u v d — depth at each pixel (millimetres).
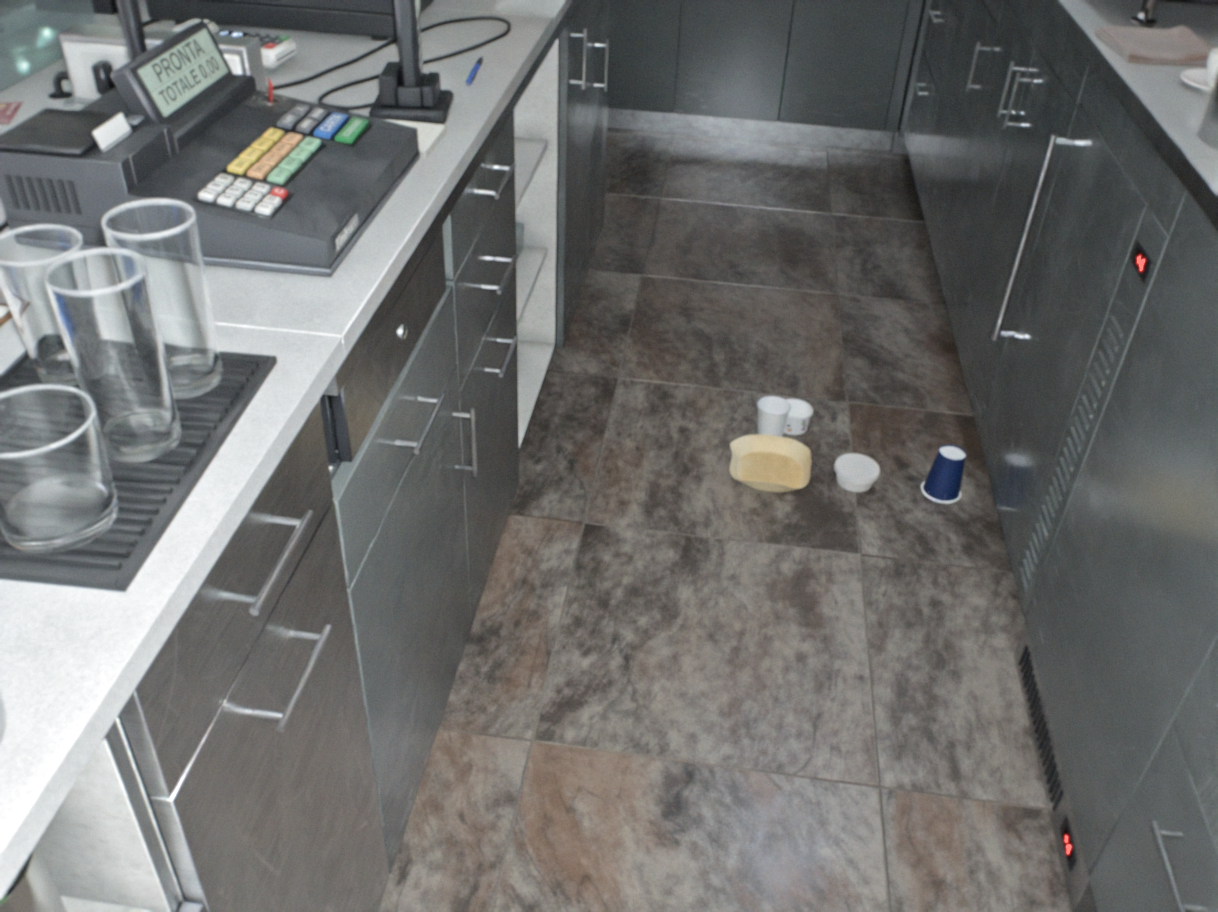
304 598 1070
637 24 4023
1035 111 2326
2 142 1051
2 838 575
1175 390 1479
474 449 1647
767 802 1793
